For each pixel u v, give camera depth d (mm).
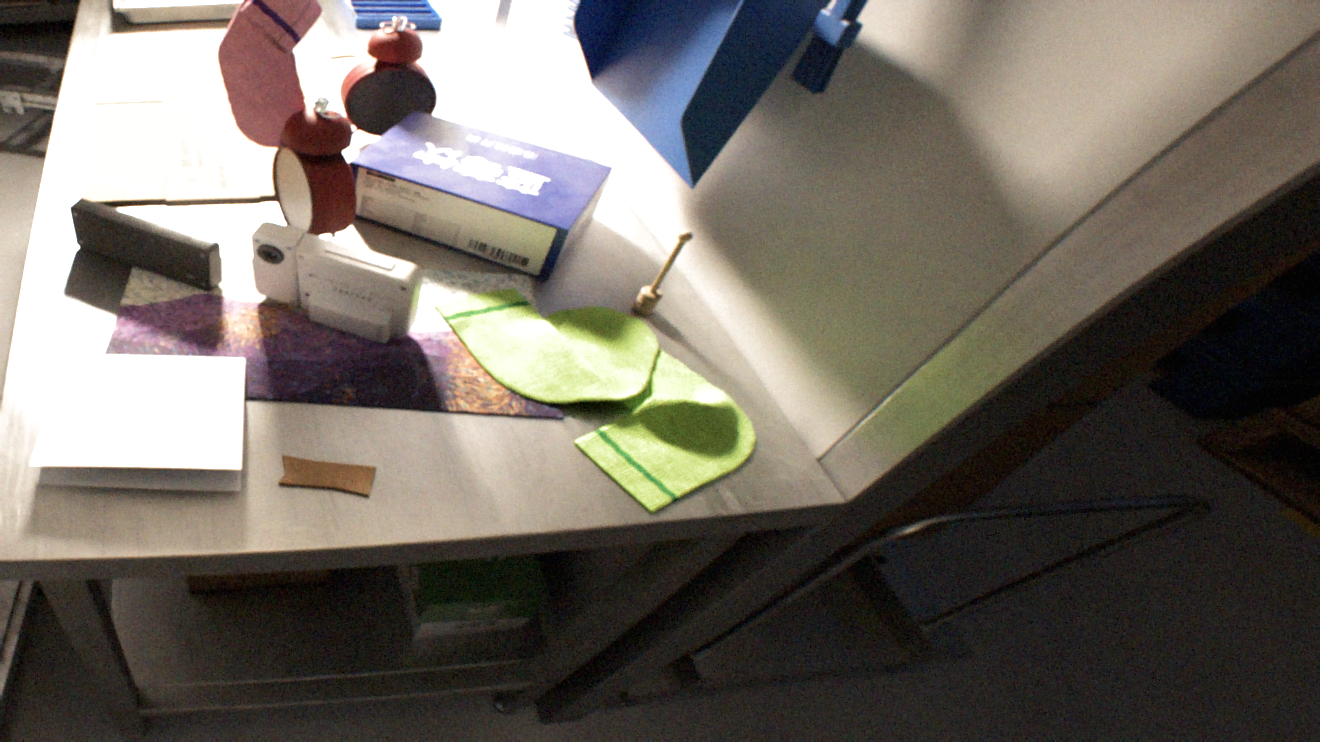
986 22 435
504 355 688
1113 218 378
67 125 1025
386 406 651
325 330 721
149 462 577
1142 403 1595
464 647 1058
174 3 1252
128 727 1075
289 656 1057
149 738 1145
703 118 595
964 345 464
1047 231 410
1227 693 1127
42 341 718
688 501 572
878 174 525
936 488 1066
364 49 1205
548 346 681
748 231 675
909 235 502
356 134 997
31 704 1186
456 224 789
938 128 473
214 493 592
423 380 672
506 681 1018
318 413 650
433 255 806
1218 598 1246
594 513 568
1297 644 1184
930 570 1303
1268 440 1420
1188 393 1566
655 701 1157
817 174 584
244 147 960
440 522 568
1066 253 400
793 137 607
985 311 449
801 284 612
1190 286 370
